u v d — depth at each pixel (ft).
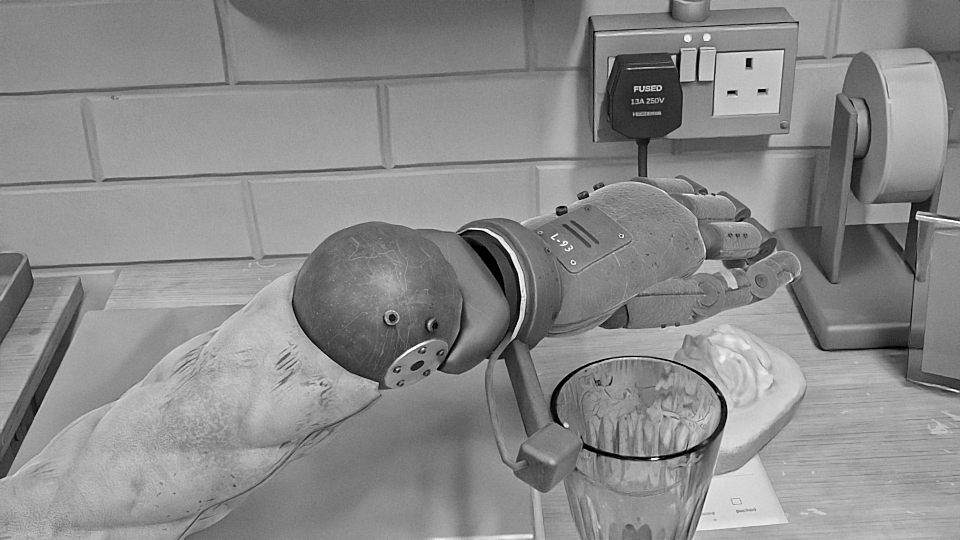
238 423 1.621
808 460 2.459
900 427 2.541
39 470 1.643
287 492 2.166
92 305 3.333
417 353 1.650
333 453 2.258
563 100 3.085
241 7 2.945
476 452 2.245
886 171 2.644
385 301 1.612
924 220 2.453
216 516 1.697
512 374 1.800
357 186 3.184
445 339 1.674
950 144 3.176
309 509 2.125
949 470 2.417
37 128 3.079
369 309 1.610
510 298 1.790
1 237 3.225
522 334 1.822
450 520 2.086
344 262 1.634
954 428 2.531
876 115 2.675
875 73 2.668
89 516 1.606
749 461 2.462
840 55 3.049
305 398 1.622
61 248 3.246
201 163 3.139
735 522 2.308
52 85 3.026
